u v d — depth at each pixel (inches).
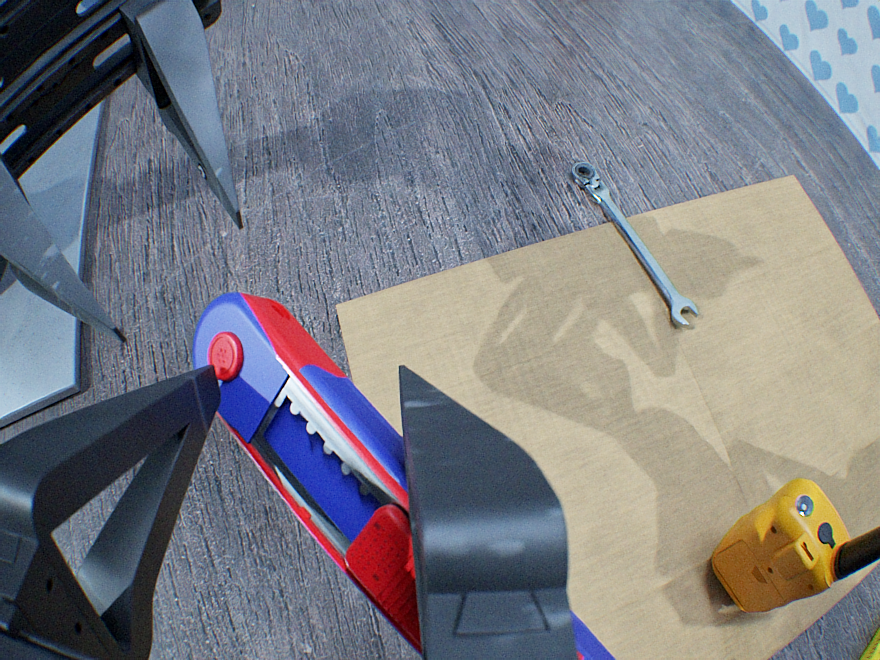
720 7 22.65
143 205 17.17
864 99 17.10
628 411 13.15
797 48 20.05
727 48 20.77
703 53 20.42
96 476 3.50
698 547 11.50
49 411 13.67
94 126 19.05
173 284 15.54
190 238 16.32
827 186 16.91
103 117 19.99
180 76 5.85
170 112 6.84
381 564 4.89
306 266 15.60
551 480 12.47
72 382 13.61
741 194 16.36
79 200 17.02
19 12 4.98
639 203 16.35
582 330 14.21
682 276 14.90
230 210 6.34
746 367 13.53
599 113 18.29
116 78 6.87
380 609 5.05
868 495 11.52
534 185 16.72
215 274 15.62
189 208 16.92
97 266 16.07
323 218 16.38
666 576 11.27
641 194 16.52
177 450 4.86
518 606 2.71
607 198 16.08
